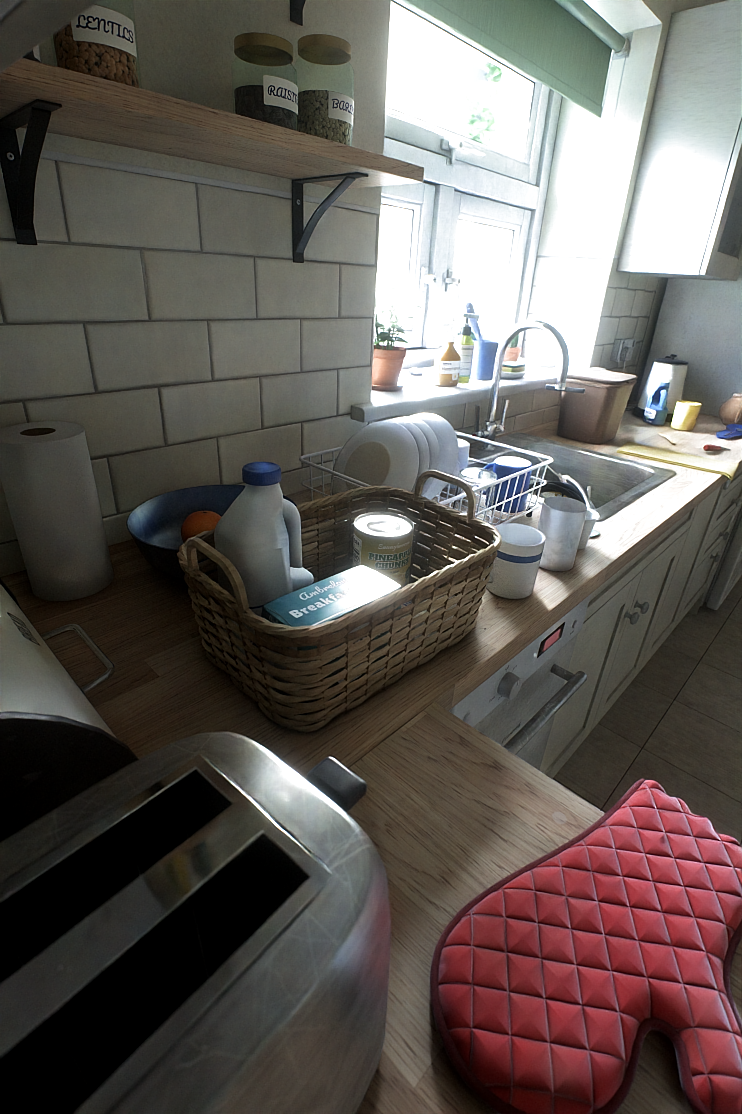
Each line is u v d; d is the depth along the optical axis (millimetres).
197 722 564
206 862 238
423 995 356
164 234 795
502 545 786
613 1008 331
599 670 1421
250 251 902
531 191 1872
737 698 2004
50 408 768
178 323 859
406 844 454
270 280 948
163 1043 180
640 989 342
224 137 641
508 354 1852
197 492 925
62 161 677
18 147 635
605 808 1546
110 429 841
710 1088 299
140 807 262
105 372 805
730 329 2120
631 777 1650
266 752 298
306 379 1086
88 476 721
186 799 286
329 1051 219
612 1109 296
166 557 730
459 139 1571
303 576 626
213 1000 192
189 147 702
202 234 836
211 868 236
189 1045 180
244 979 199
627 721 1868
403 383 1425
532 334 2147
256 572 569
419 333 1739
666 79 1638
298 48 757
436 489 1018
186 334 874
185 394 910
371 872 240
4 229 658
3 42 210
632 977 347
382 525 743
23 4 178
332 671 525
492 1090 300
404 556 738
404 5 1296
